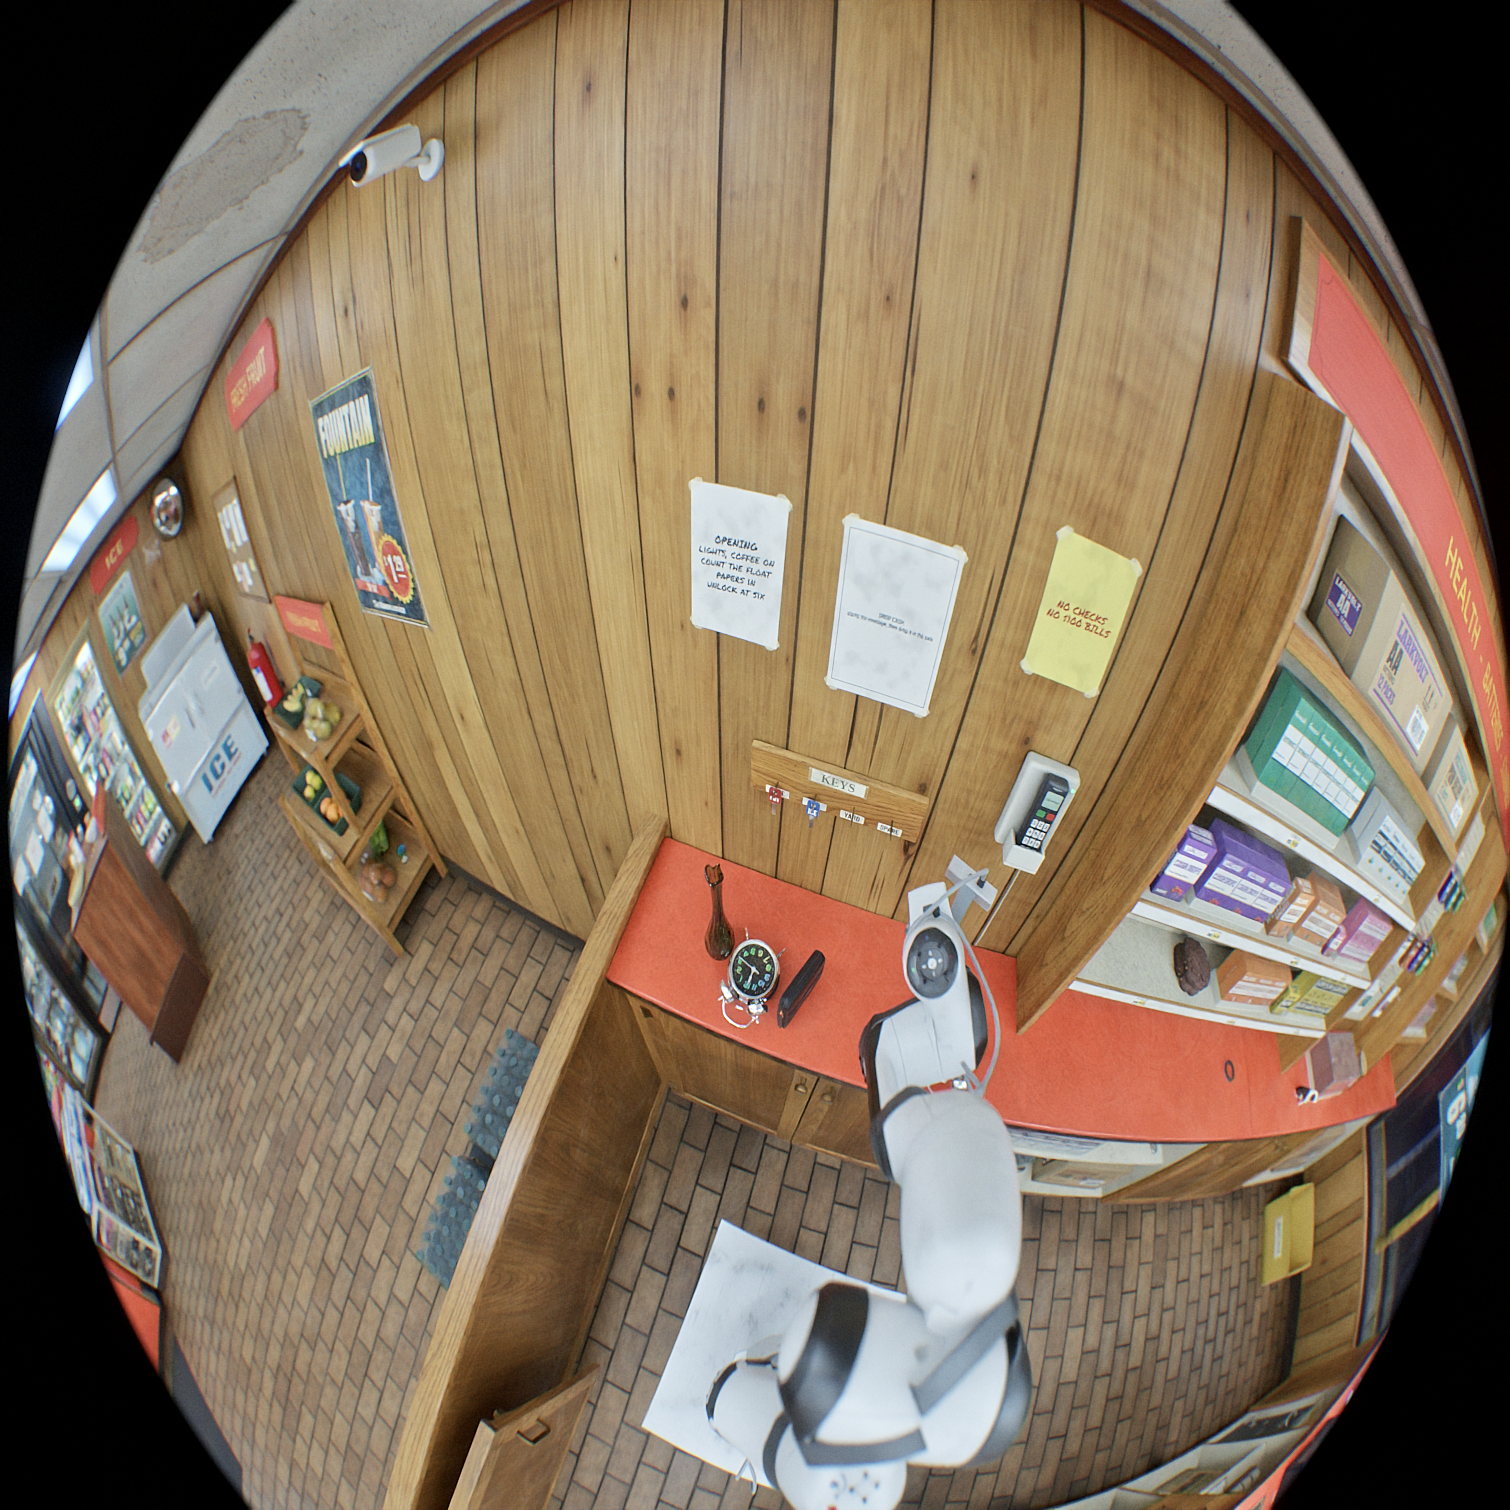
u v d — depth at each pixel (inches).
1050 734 27.49
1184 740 20.15
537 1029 68.55
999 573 23.37
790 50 10.68
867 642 28.73
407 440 29.34
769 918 43.11
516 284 20.68
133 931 28.79
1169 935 31.49
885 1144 16.33
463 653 42.83
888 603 26.79
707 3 9.18
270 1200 36.54
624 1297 47.43
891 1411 7.53
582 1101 37.52
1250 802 16.69
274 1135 44.03
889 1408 7.59
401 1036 63.21
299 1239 35.67
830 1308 9.83
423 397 26.63
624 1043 46.11
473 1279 21.47
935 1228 10.52
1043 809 28.09
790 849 42.64
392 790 66.91
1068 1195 50.20
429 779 63.74
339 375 26.07
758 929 42.44
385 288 20.82
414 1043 63.10
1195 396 13.07
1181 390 13.38
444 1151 54.30
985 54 8.12
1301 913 18.68
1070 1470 25.15
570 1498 27.29
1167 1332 33.79
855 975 40.17
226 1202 29.90
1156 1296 38.81
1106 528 19.34
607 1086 43.03
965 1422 7.02
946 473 21.51
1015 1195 11.00
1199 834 20.81
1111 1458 23.35
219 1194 29.65
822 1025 37.56
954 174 12.75
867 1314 9.59
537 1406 22.24
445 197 16.61
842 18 8.96
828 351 19.94
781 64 11.27
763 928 42.51
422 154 13.80
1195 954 28.28
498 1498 14.48
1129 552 19.35
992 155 11.45
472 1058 63.91
